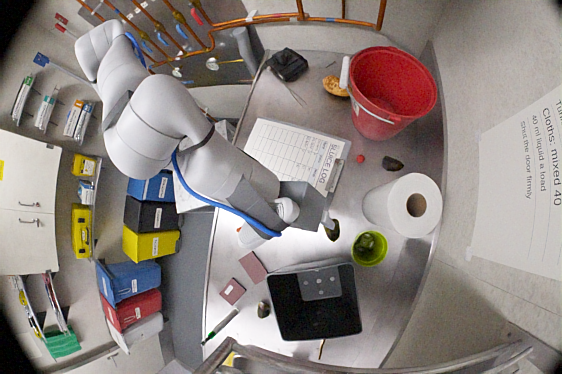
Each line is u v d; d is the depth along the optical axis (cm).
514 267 9.3
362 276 46.8
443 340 15.9
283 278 42.8
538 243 6.5
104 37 11.7
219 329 39.0
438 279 25.6
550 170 5.8
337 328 33.8
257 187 21.3
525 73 7.1
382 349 31.1
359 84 44.1
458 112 27.5
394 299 38.4
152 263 128.2
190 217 159.8
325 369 7.5
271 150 55.6
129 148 11.0
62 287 39.9
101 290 74.6
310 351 45.6
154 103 10.6
